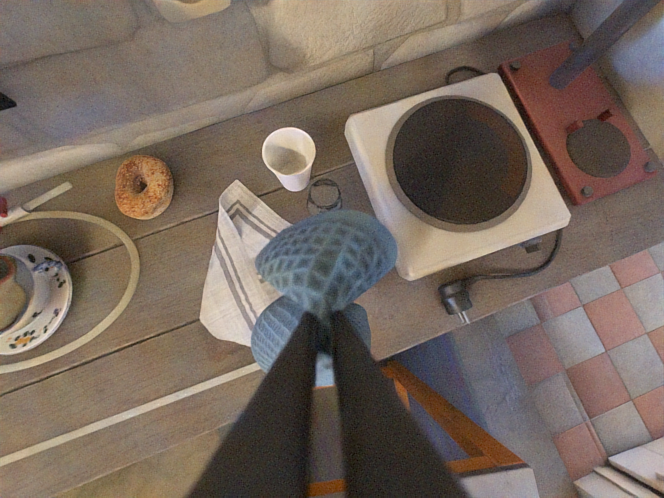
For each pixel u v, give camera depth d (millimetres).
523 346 1282
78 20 309
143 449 413
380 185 430
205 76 431
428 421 1211
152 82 409
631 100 560
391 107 454
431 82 535
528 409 1234
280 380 74
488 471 419
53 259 441
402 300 459
